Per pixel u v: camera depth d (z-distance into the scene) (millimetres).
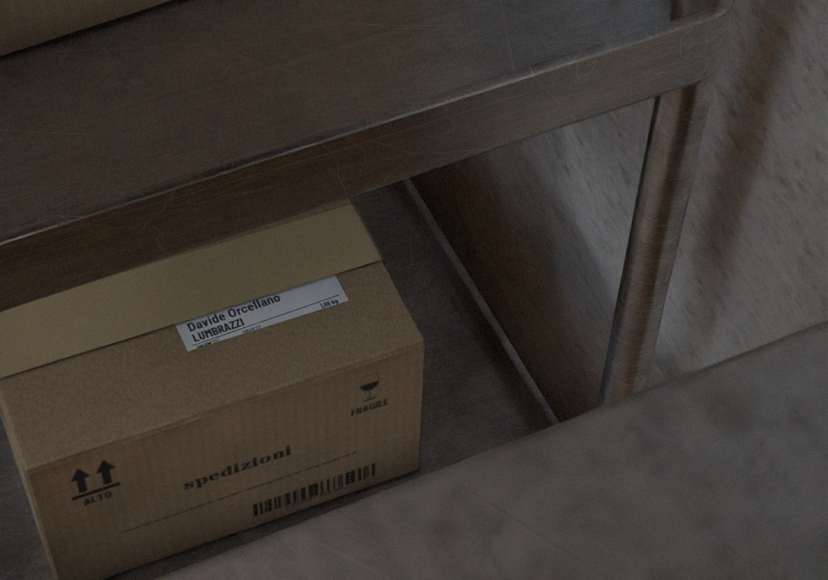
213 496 1032
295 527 157
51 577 1054
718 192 949
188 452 986
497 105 691
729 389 167
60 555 1013
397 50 724
